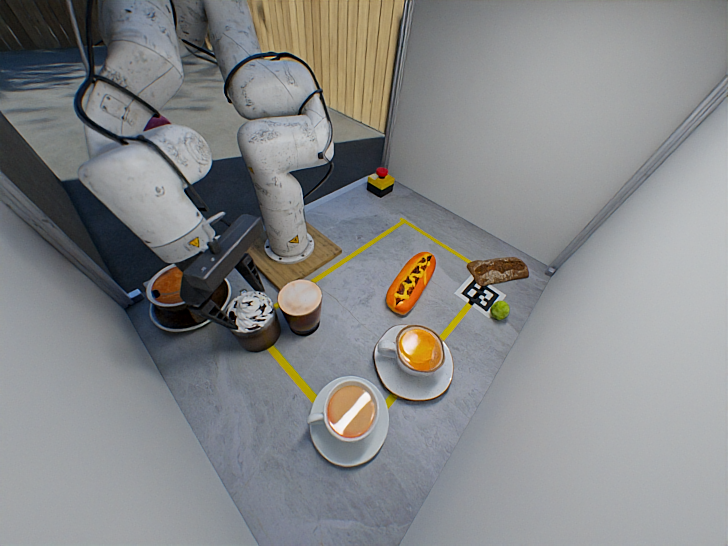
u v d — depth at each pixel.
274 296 0.603
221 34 0.444
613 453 0.150
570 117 0.562
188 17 0.455
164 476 0.253
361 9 2.460
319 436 0.421
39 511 0.128
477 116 0.686
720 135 0.325
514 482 0.218
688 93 0.441
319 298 0.487
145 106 0.389
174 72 0.377
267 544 0.346
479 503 0.245
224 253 0.326
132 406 0.291
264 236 0.704
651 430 0.139
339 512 0.374
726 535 0.087
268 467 0.399
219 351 0.508
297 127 0.463
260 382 0.478
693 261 0.205
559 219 0.678
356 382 0.423
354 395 0.420
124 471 0.206
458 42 0.630
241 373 0.485
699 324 0.158
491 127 0.677
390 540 0.360
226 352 0.508
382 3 2.304
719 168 0.269
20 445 0.143
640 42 0.448
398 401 0.480
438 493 0.359
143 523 0.186
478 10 0.574
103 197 0.277
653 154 0.497
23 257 0.293
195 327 0.511
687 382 0.139
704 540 0.091
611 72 0.489
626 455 0.142
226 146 2.530
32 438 0.152
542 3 0.504
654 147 0.500
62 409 0.190
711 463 0.104
